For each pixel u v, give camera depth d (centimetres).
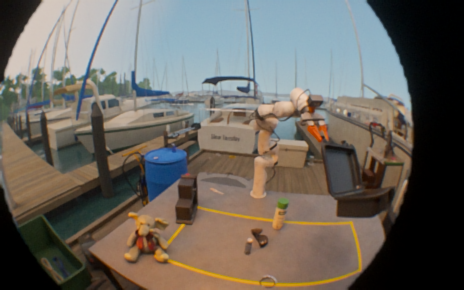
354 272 37.1
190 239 89.5
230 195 136.8
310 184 307.5
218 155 493.4
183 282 59.9
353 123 446.2
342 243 66.0
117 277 119.8
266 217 106.5
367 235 60.2
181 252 79.2
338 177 54.4
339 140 577.8
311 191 281.6
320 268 55.2
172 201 128.0
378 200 28.0
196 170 396.0
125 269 62.5
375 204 28.3
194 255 77.5
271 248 78.6
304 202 117.6
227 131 642.7
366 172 254.4
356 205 35.6
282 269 62.7
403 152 148.9
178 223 103.3
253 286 55.8
